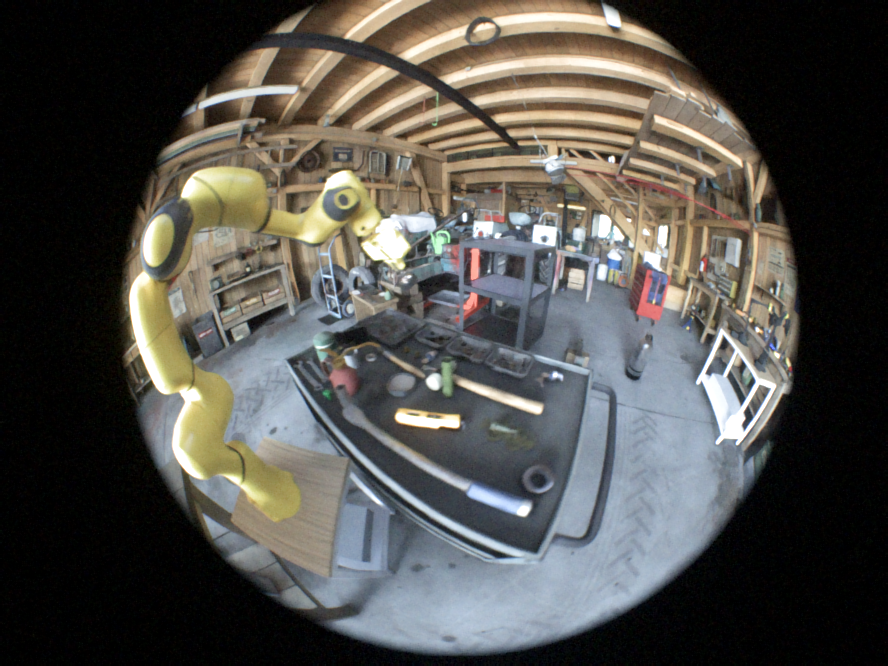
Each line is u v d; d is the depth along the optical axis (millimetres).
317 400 465
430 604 242
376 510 635
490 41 713
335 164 3149
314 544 195
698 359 1578
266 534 140
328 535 237
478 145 4952
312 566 128
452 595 304
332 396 488
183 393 108
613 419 394
